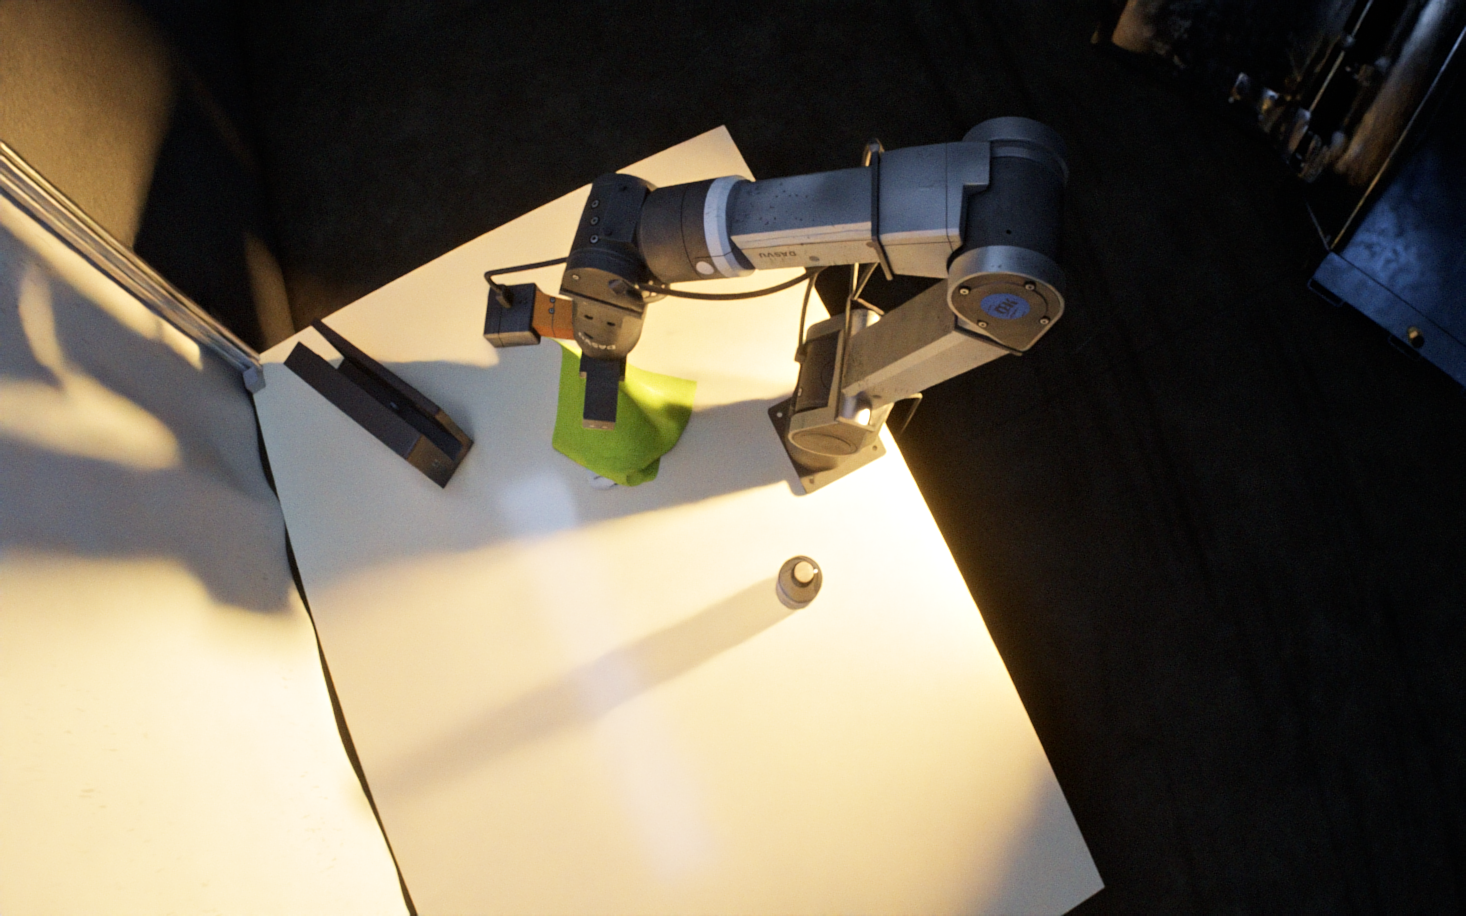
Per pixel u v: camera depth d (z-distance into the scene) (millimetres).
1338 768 1420
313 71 1904
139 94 1238
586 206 523
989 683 750
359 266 1750
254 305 1524
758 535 791
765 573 782
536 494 806
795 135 1801
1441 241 1223
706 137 904
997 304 411
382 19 1938
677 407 798
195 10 1646
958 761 733
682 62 1862
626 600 778
